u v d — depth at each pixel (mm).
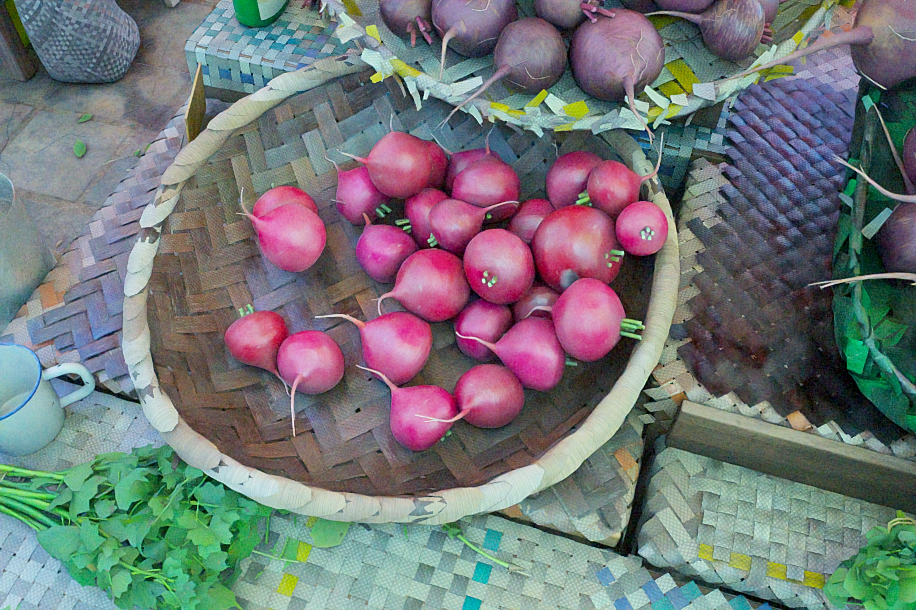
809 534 569
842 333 536
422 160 621
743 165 710
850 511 580
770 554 560
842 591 479
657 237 559
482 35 596
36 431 610
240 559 572
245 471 496
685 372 584
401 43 657
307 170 716
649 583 570
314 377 585
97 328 672
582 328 535
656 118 574
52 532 545
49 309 687
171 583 503
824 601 543
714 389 571
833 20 854
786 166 711
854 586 450
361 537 589
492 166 617
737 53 573
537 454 557
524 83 594
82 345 663
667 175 750
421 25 608
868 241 587
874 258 587
